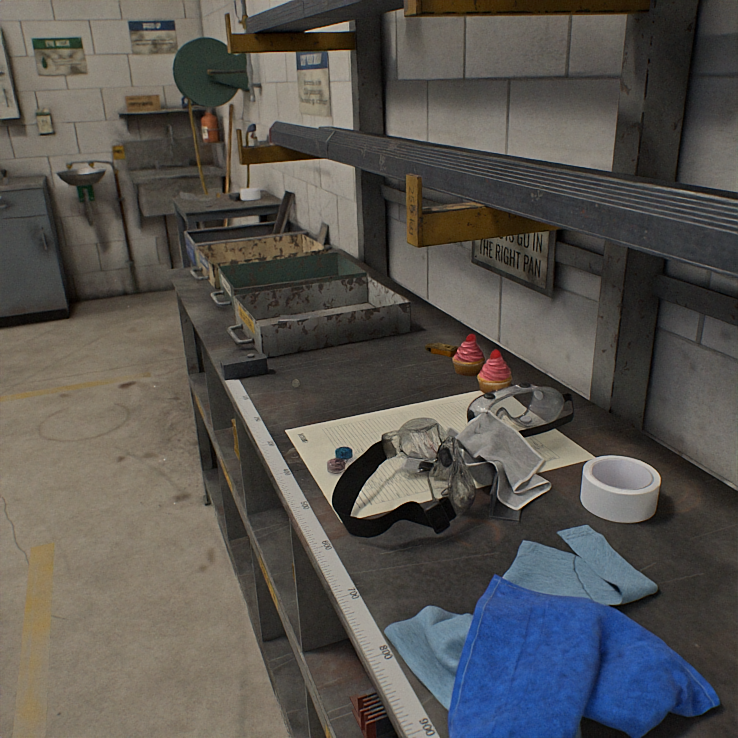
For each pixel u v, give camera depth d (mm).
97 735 1692
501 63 1534
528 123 1479
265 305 1761
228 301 1906
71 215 4873
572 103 1336
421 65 1884
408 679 707
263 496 1613
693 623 764
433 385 1368
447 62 1752
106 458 2945
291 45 1995
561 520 946
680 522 932
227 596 2131
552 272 1439
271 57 3267
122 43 4619
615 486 1014
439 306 2043
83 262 5010
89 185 4836
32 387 3671
